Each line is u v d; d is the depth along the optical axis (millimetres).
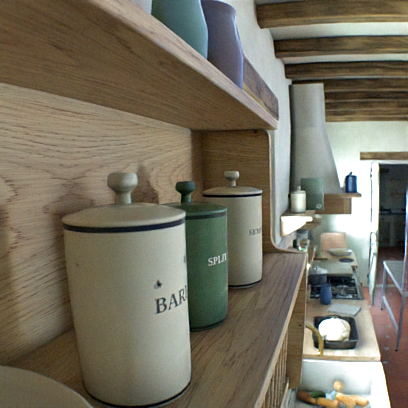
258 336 385
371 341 1924
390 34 1927
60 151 390
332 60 2570
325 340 1886
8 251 315
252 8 1559
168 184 671
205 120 650
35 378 176
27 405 174
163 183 651
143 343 245
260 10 1642
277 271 651
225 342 374
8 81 299
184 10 425
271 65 2046
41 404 172
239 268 555
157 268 249
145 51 261
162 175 647
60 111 387
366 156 5398
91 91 379
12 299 315
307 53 2123
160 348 252
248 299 509
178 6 422
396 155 5232
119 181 270
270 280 597
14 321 315
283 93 2566
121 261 237
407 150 5174
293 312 800
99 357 245
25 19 178
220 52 571
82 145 429
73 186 414
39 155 358
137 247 240
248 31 1455
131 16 207
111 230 235
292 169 2848
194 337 388
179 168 719
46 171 369
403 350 3309
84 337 250
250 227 557
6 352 299
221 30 573
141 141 573
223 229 420
